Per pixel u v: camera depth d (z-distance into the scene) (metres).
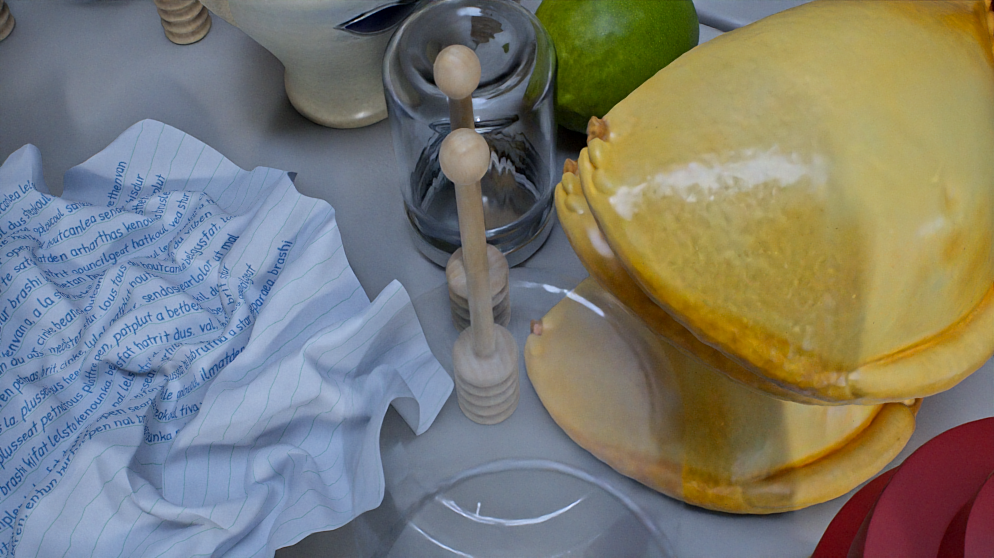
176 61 0.413
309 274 0.312
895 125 0.220
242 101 0.399
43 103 0.403
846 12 0.235
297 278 0.310
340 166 0.377
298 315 0.312
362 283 0.347
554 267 0.347
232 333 0.318
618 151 0.227
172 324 0.325
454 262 0.317
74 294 0.329
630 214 0.221
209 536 0.289
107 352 0.318
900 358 0.233
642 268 0.221
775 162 0.216
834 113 0.219
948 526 0.115
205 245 0.343
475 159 0.231
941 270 0.225
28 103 0.403
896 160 0.217
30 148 0.345
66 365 0.323
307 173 0.376
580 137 0.380
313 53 0.339
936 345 0.236
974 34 0.248
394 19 0.333
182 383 0.323
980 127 0.228
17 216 0.341
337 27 0.324
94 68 0.413
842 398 0.229
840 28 0.230
